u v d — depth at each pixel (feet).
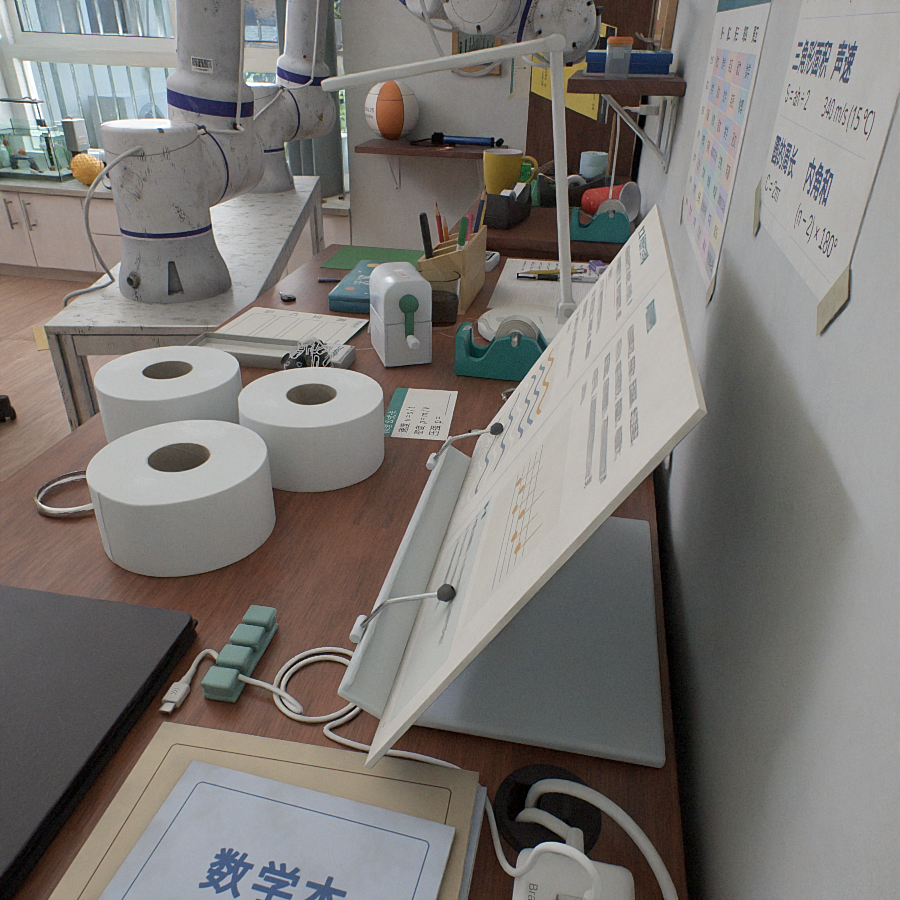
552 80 3.005
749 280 1.535
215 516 1.887
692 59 3.235
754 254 1.517
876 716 0.733
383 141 9.874
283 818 1.248
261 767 1.347
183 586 1.894
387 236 10.699
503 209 4.880
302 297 3.935
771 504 1.180
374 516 2.181
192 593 1.871
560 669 1.620
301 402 2.464
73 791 1.351
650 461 0.913
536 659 1.644
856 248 0.935
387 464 2.444
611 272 1.907
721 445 1.623
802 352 1.108
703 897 1.353
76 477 2.320
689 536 1.898
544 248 4.742
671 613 2.049
